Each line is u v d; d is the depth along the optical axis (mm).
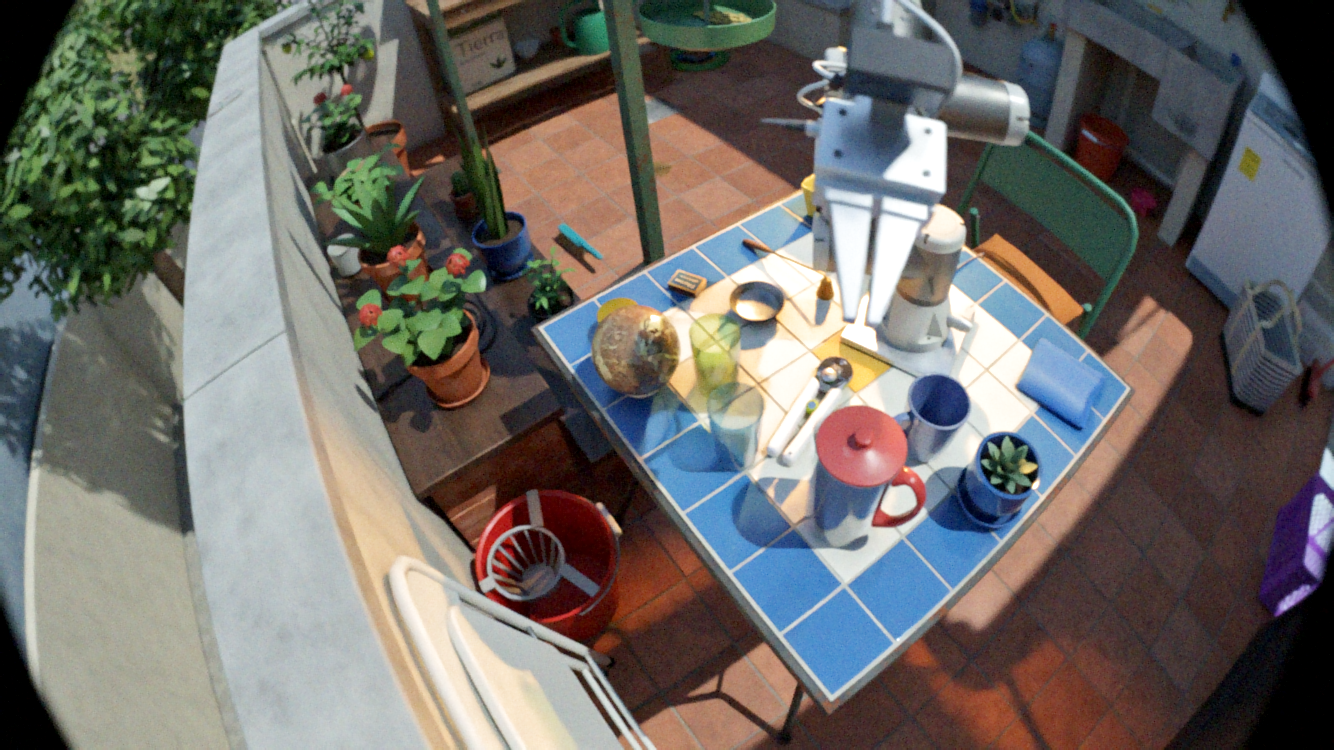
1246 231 1529
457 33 2402
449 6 2134
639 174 1256
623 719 1301
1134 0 1857
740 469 856
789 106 2792
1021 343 933
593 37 2667
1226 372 1607
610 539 1285
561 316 1066
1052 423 833
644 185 1283
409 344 1200
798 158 2510
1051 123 2341
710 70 3099
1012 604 1334
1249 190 1434
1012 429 838
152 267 2437
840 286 396
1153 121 2172
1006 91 472
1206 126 1532
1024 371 880
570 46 2866
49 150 1437
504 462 1407
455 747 515
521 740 609
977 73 2999
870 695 1266
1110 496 1455
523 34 2849
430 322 1128
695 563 1525
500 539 1299
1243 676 909
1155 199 2244
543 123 2907
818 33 2943
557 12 2861
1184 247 2033
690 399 935
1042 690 1182
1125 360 1723
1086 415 822
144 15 2480
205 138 1259
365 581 528
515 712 656
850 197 396
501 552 1389
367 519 746
